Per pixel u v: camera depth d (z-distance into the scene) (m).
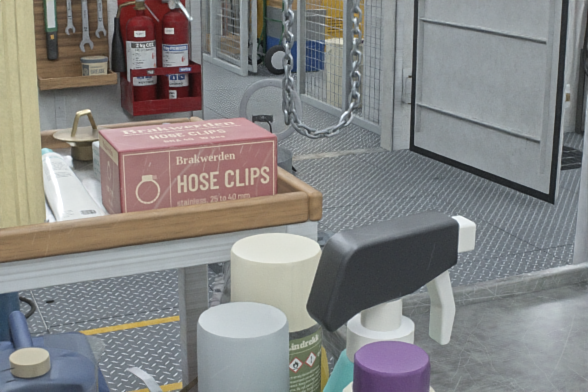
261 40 6.730
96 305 2.617
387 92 4.290
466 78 3.834
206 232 0.705
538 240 3.143
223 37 7.271
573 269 0.839
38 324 2.487
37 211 0.692
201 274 1.032
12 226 0.670
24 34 0.648
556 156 3.421
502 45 3.607
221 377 0.541
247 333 0.535
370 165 4.080
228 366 0.537
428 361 0.402
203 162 0.707
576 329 0.746
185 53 3.685
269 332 0.539
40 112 3.650
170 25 3.635
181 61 3.682
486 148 3.784
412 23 4.206
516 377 0.669
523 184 3.614
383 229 0.476
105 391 1.407
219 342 0.535
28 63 0.661
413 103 4.183
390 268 0.471
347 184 3.794
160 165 0.694
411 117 4.212
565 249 3.057
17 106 0.653
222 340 0.534
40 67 3.584
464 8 3.778
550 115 3.426
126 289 2.731
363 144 4.453
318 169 4.014
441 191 3.703
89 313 2.563
